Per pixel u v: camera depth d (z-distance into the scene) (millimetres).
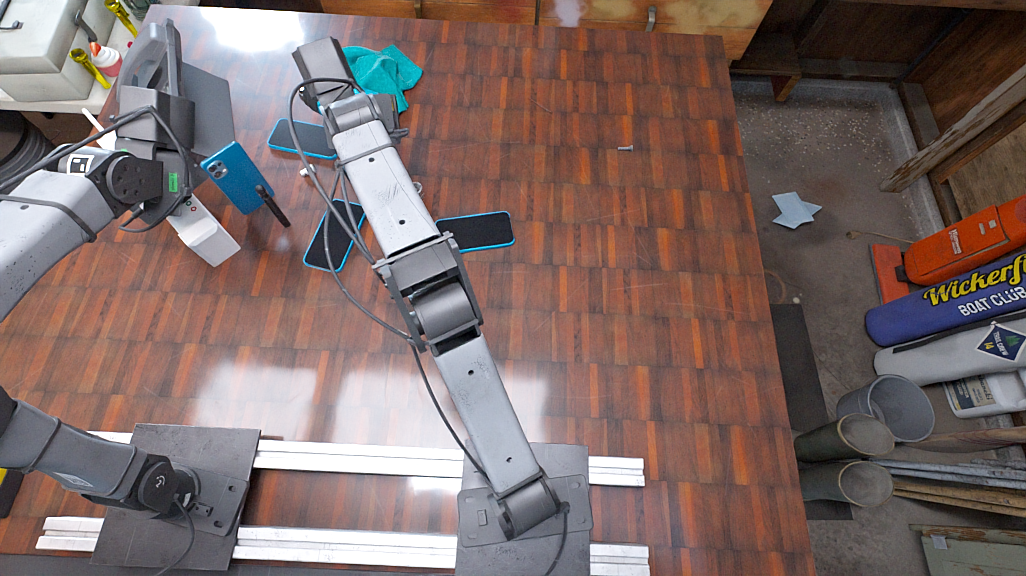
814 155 2192
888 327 1741
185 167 562
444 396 824
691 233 959
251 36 1130
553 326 877
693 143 1045
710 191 998
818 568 1556
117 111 1036
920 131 2136
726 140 1050
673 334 877
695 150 1038
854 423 1434
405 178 531
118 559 679
